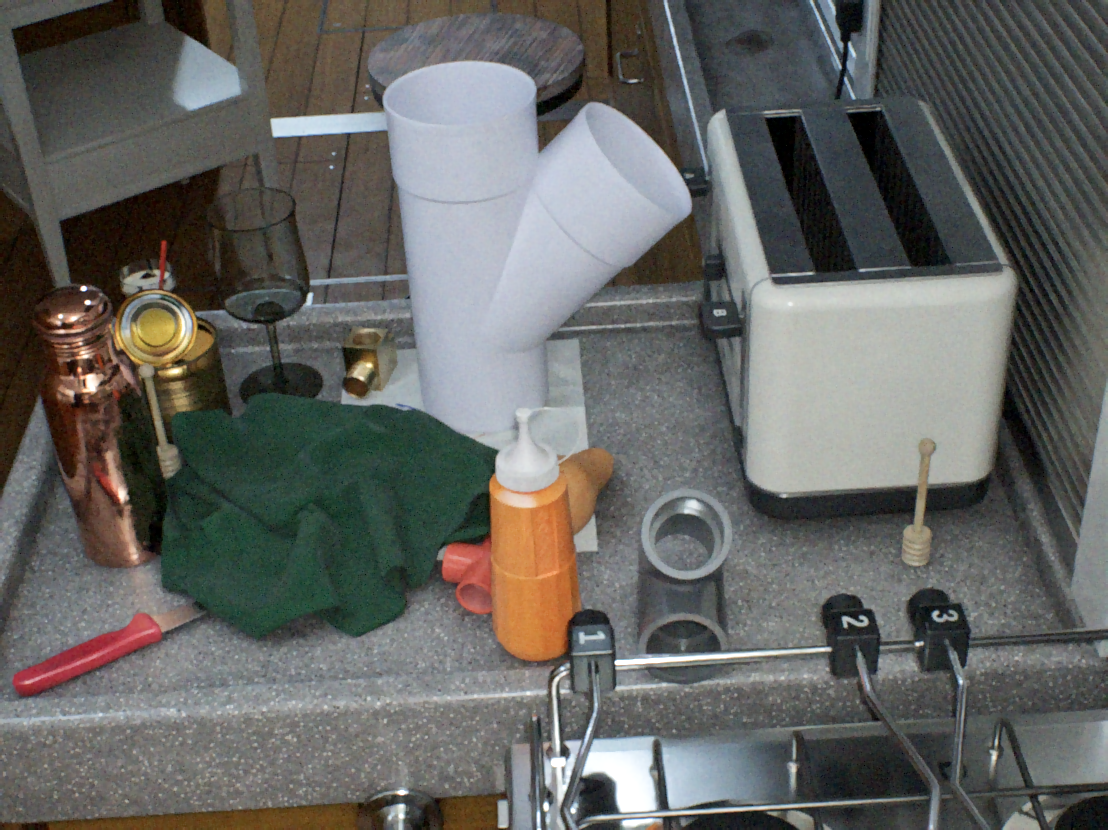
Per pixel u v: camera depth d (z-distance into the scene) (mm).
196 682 1170
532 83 1279
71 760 1124
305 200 3721
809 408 1198
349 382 1443
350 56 4367
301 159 3889
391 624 1209
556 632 1150
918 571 1228
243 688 1120
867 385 1188
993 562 1232
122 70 3373
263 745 1122
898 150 1326
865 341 1167
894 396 1195
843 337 1164
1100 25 1055
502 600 1143
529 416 1074
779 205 1248
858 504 1254
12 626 1227
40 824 1181
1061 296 1168
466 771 1144
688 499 1087
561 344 1501
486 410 1379
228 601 1207
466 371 1357
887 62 1685
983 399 1200
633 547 1266
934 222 1221
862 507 1256
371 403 1439
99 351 1183
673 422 1395
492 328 1331
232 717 1107
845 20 1717
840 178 1278
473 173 1249
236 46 3221
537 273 1301
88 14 3657
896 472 1235
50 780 1134
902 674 1107
